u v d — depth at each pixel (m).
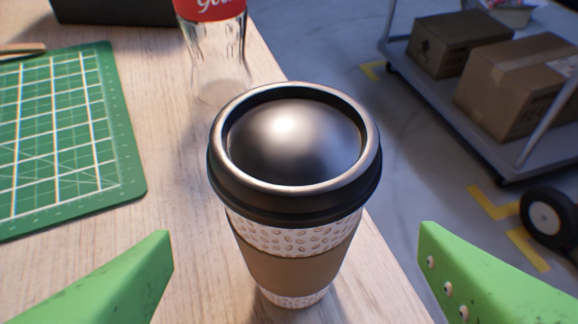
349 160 0.124
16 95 0.317
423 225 0.101
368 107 1.748
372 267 0.212
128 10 0.391
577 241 1.251
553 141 1.381
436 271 0.092
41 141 0.278
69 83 0.329
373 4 2.506
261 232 0.127
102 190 0.246
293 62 2.013
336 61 2.021
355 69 1.968
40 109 0.304
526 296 0.066
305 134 0.128
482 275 0.074
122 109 0.304
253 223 0.124
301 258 0.138
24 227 0.227
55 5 0.393
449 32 1.584
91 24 0.406
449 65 1.606
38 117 0.297
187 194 0.248
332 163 0.121
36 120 0.295
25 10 0.433
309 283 0.160
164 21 0.398
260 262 0.148
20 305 0.197
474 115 1.444
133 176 0.255
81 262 0.214
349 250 0.220
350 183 0.113
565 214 1.121
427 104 1.765
